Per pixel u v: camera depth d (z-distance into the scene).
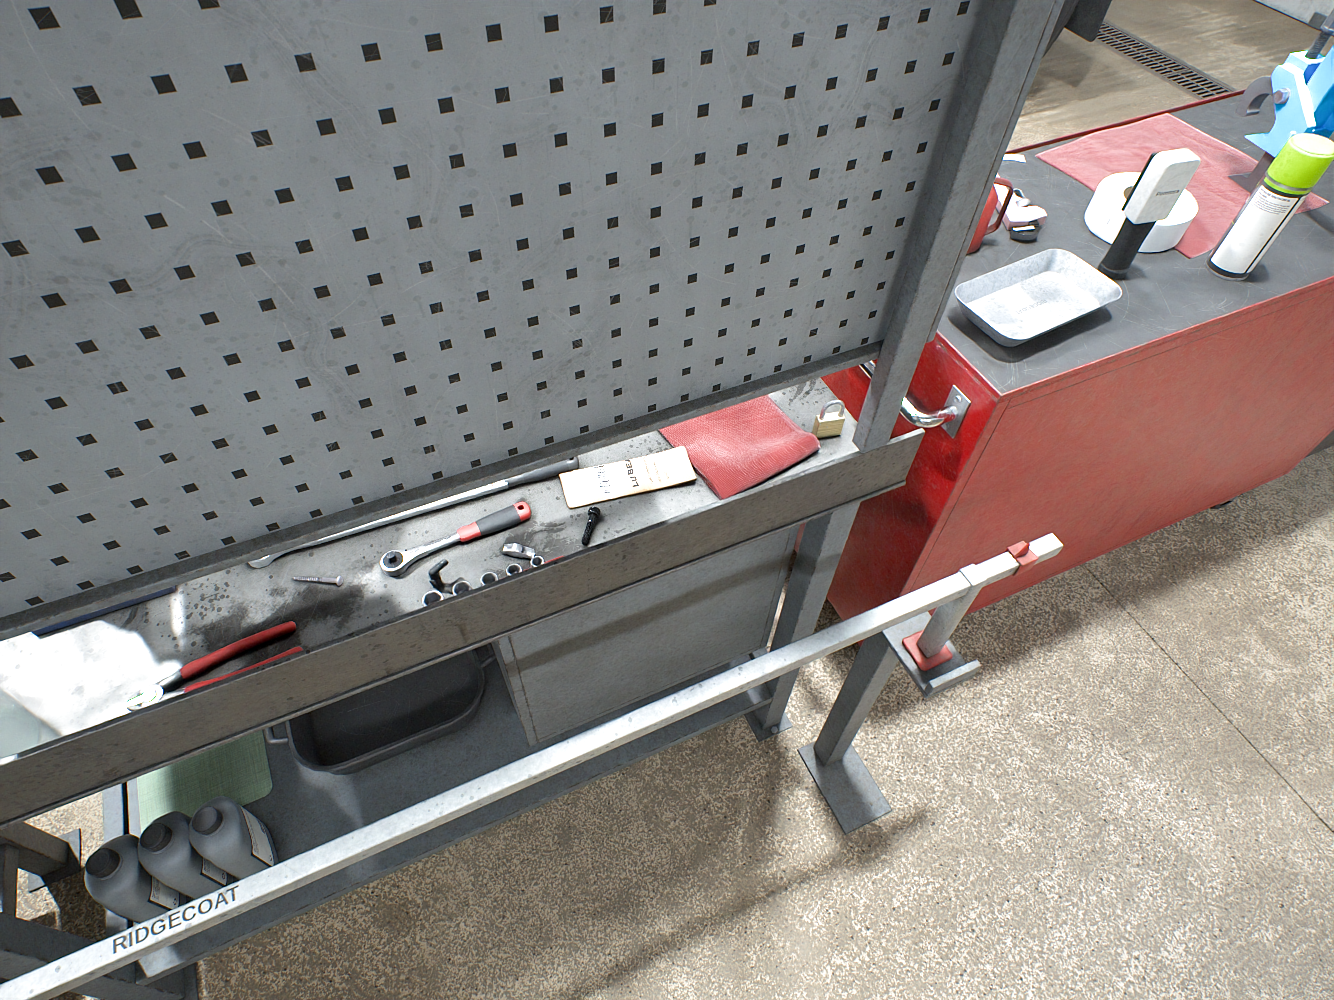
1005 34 0.618
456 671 1.679
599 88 0.553
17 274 0.485
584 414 0.792
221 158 0.485
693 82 0.579
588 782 1.564
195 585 0.982
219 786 1.524
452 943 1.541
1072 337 1.199
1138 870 1.655
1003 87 0.656
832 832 1.684
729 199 0.672
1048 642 1.975
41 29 0.408
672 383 0.814
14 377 0.529
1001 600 2.046
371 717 1.614
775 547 1.279
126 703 0.875
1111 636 1.990
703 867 1.635
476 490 1.066
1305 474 2.335
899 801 1.727
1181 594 2.071
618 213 0.635
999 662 1.938
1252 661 1.958
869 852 1.662
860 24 0.603
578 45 0.525
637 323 0.732
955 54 0.662
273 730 1.596
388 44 0.478
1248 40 4.156
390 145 0.521
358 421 0.677
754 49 0.581
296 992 1.488
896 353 0.875
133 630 0.943
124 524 0.653
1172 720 1.858
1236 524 2.216
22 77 0.418
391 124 0.512
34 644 0.929
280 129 0.487
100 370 0.550
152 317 0.538
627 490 1.085
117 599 0.689
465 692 1.651
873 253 0.800
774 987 1.510
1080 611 2.032
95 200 0.473
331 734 1.590
